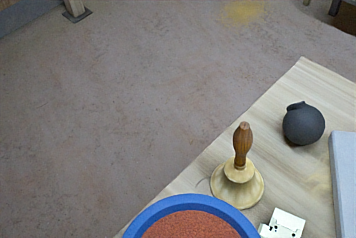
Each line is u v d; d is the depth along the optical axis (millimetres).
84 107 1761
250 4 2166
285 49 1911
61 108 1767
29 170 1564
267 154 583
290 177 555
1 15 2059
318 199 531
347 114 620
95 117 1718
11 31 2158
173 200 466
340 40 1924
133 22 2138
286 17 2069
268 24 2043
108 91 1815
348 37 1933
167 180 1489
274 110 636
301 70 689
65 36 2102
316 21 2030
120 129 1665
